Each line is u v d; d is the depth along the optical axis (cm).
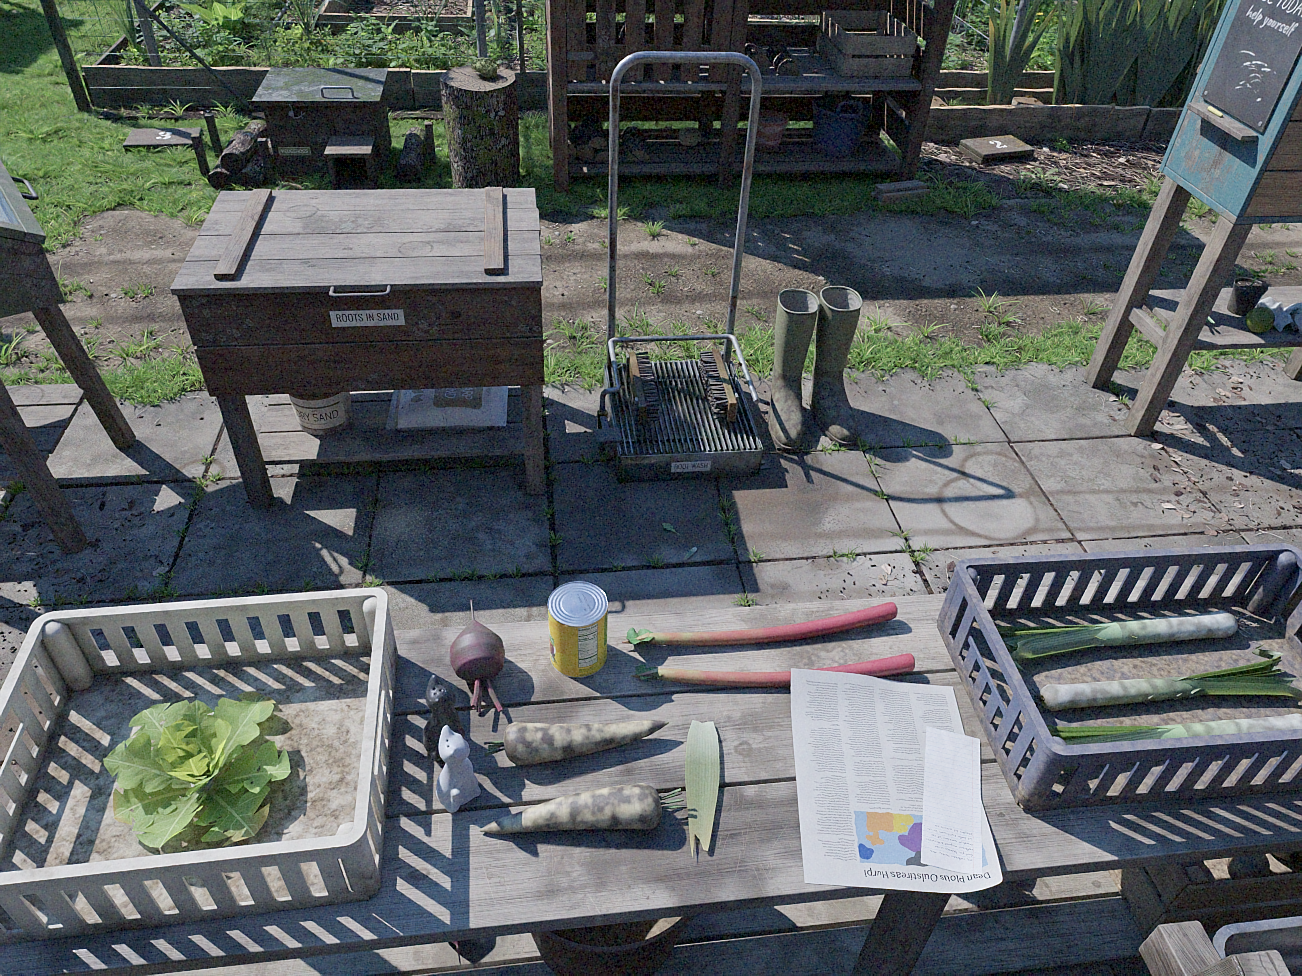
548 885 99.7
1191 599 133.4
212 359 211.3
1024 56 460.0
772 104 441.7
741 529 244.1
